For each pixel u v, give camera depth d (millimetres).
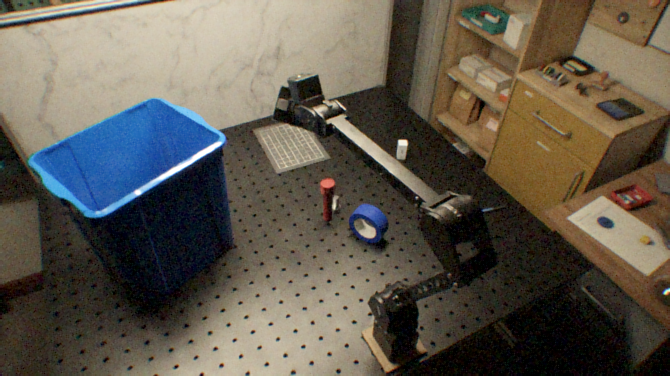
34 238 2019
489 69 2313
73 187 1182
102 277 1307
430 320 1219
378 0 1814
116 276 1300
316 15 1724
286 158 1708
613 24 1843
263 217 1488
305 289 1286
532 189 2116
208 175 1140
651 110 1766
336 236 1432
